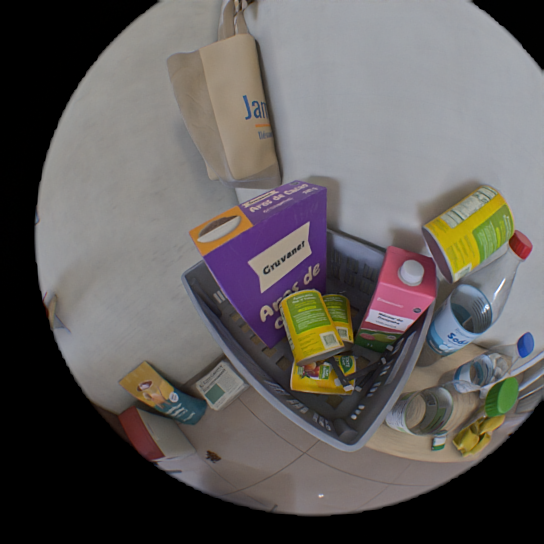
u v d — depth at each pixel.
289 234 0.225
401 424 0.109
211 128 0.239
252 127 0.274
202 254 0.138
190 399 0.465
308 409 0.185
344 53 0.164
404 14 0.064
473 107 0.108
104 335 0.204
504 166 0.115
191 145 0.409
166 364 0.483
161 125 0.295
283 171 0.395
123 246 0.306
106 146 0.165
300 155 0.338
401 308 0.186
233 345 0.226
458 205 0.143
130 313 0.338
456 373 0.167
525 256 0.084
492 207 0.108
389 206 0.273
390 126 0.203
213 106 0.225
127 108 0.169
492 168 0.131
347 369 0.213
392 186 0.252
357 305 0.388
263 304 0.234
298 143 0.324
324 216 0.273
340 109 0.233
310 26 0.147
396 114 0.187
